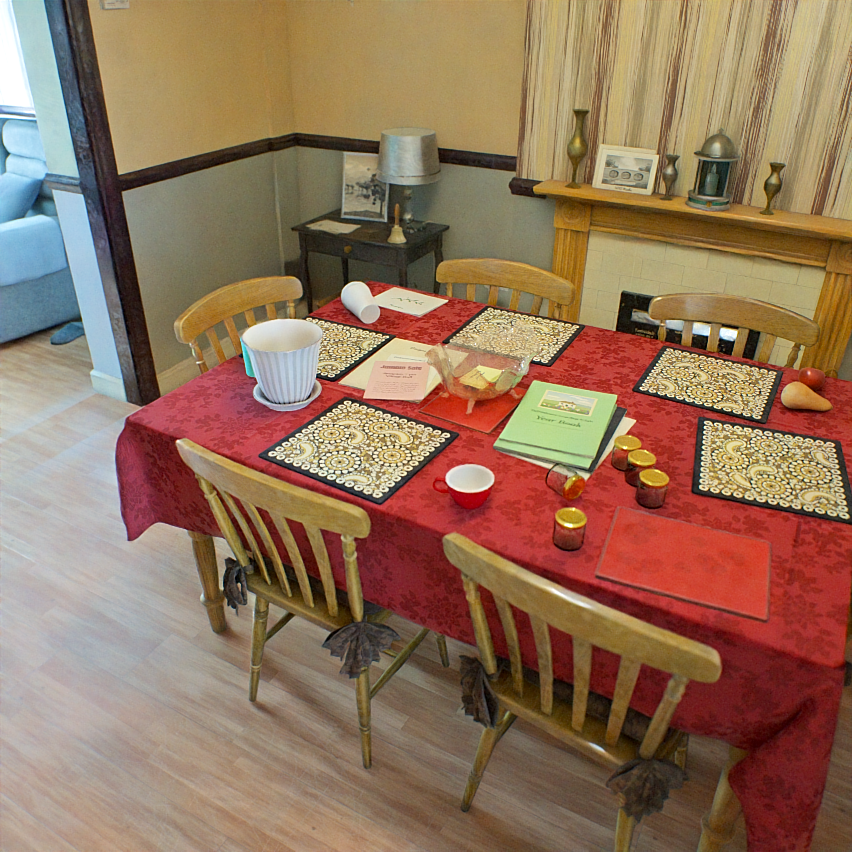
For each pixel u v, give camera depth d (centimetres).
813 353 255.6
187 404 180.2
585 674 123.8
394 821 167.1
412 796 172.4
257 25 330.5
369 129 348.3
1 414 323.4
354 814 168.4
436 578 145.9
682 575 128.3
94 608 223.5
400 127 327.8
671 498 148.5
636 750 133.7
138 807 168.9
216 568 204.7
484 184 332.7
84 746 182.5
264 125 351.7
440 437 167.2
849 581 127.8
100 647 210.3
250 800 171.0
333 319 225.7
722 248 255.0
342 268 381.4
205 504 173.9
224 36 315.5
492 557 119.1
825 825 165.5
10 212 385.9
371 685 200.1
